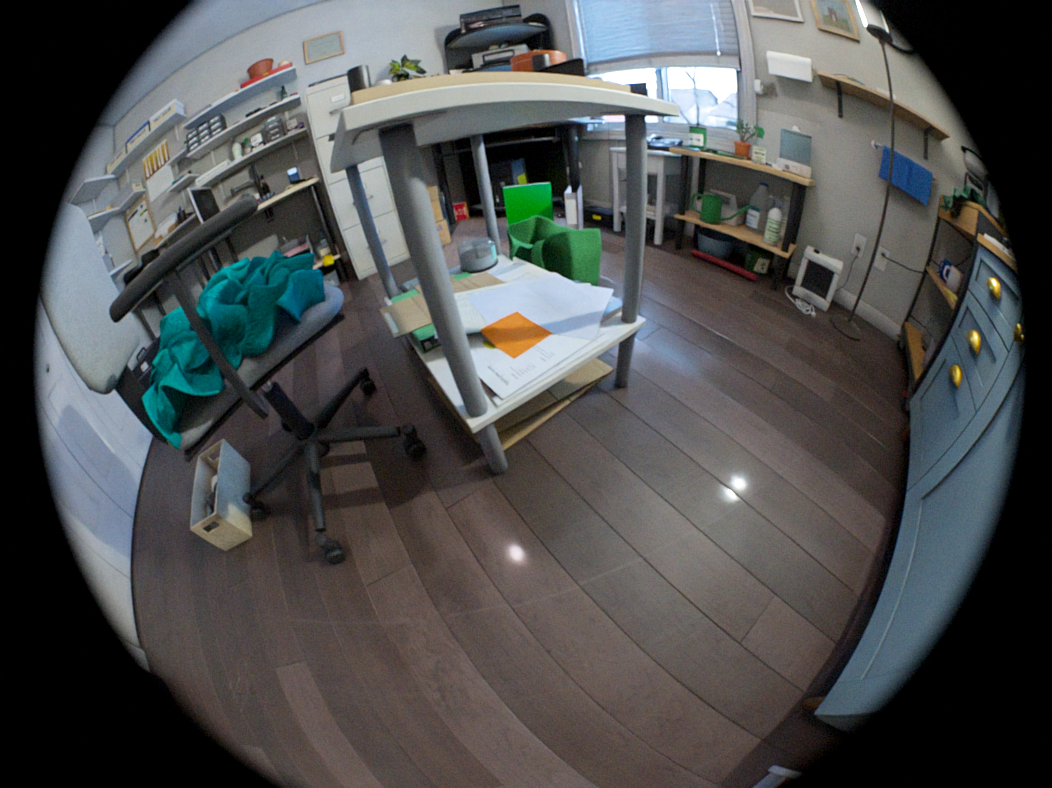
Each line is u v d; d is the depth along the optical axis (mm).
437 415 826
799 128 702
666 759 137
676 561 465
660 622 380
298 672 267
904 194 427
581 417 770
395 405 871
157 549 346
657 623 379
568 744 210
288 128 1167
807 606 290
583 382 839
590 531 546
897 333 734
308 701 213
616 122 1720
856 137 513
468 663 356
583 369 877
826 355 790
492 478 665
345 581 471
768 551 420
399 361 1033
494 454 610
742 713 168
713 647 310
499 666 352
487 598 459
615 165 1530
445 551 537
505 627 413
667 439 683
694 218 1352
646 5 823
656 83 1264
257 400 326
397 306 791
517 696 302
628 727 223
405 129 235
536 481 649
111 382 124
